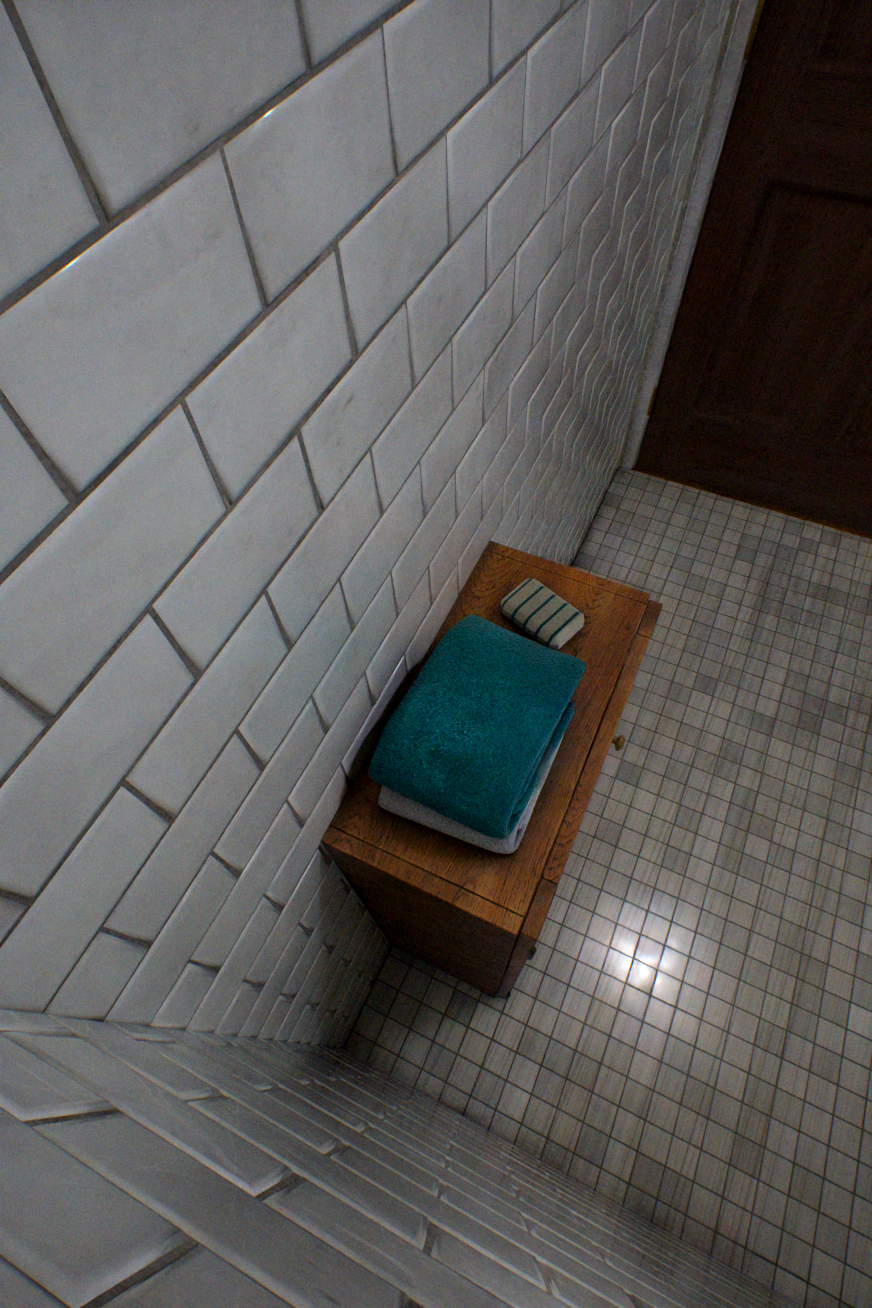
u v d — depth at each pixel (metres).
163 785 0.428
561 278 0.833
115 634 0.340
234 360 0.350
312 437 0.444
